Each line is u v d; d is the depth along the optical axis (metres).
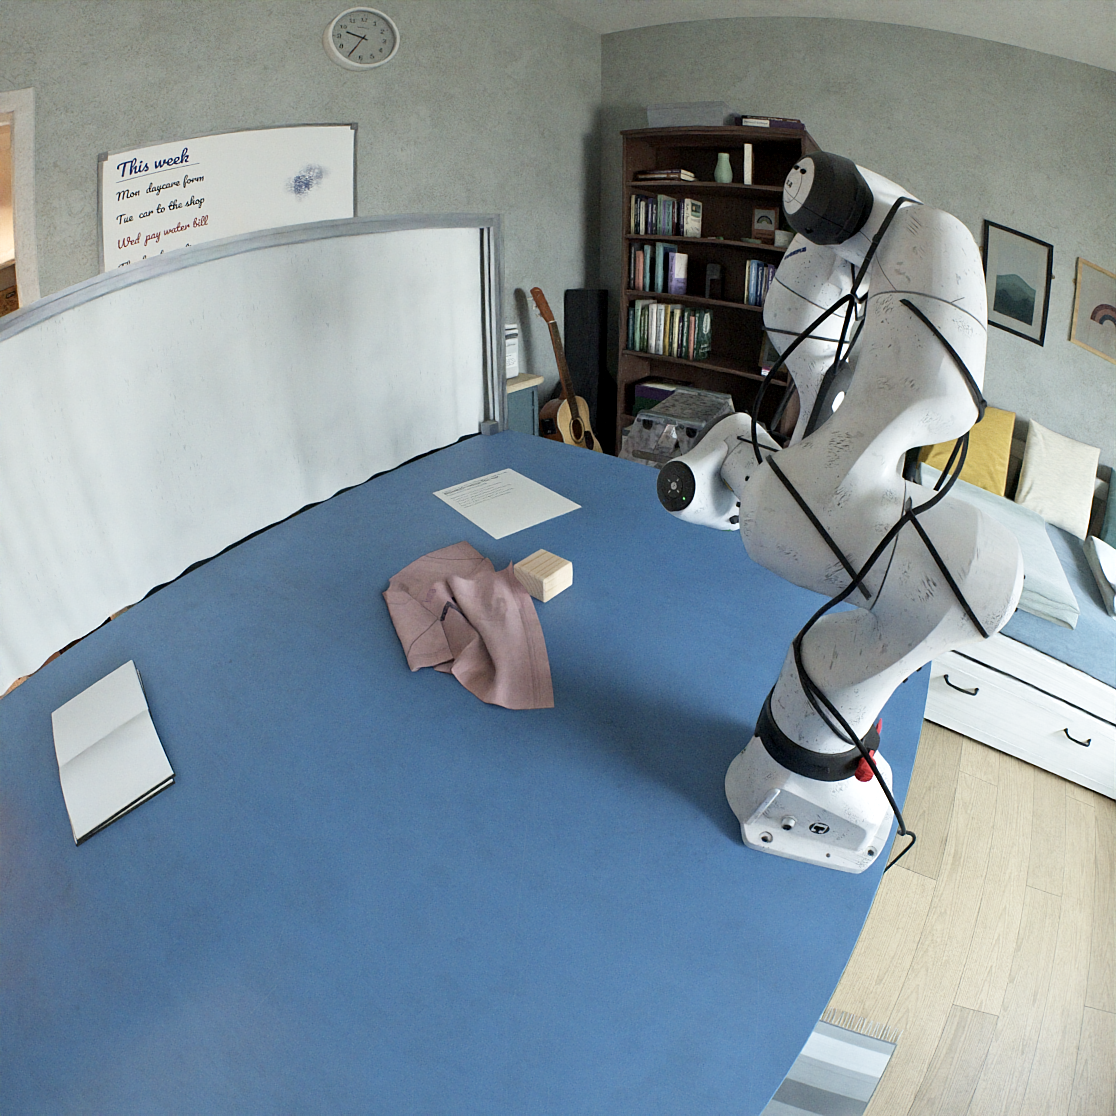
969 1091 0.408
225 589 0.869
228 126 0.809
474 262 1.256
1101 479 1.319
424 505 1.141
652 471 1.299
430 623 0.786
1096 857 0.793
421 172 1.443
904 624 0.332
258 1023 0.279
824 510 0.337
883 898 0.954
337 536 1.031
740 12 1.163
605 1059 0.299
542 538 1.020
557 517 1.091
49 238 0.555
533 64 1.480
